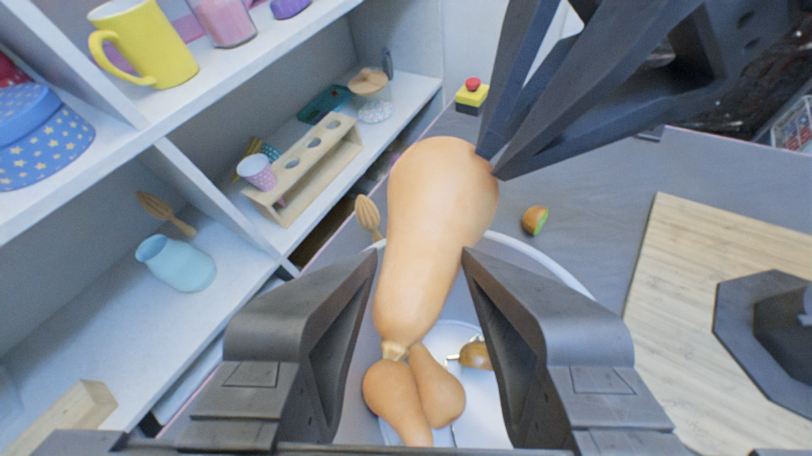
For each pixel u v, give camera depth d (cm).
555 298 8.0
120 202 68.3
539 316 7.0
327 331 11.0
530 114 11.1
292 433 6.5
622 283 48.7
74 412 47.9
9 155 31.1
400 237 14.0
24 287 60.3
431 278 12.9
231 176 84.6
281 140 91.4
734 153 60.5
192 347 56.2
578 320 6.9
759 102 122.1
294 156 70.6
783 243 47.5
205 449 5.6
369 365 40.6
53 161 33.8
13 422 52.8
